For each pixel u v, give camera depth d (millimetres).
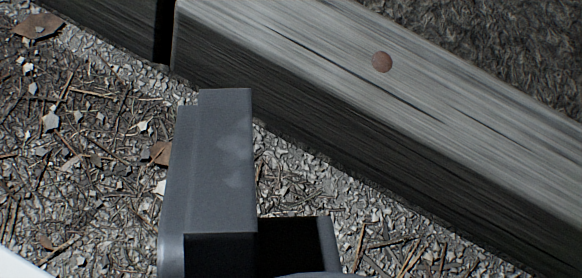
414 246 1221
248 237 80
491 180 1156
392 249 1219
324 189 1237
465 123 1171
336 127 1209
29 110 1228
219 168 92
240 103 109
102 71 1260
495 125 1175
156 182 1213
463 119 1173
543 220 1163
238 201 85
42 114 1224
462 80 1193
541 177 1157
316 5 1206
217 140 99
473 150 1159
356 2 1218
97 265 1165
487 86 1194
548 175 1159
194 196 86
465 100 1183
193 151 96
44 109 1231
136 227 1189
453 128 1167
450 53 1206
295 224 106
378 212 1235
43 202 1186
